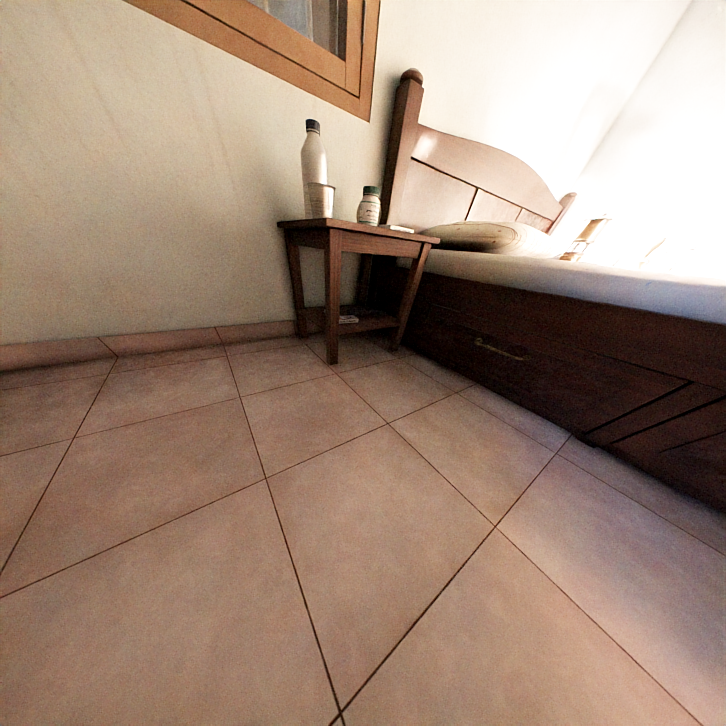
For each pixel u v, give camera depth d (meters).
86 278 0.543
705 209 1.008
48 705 0.189
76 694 0.194
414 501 0.375
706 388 0.361
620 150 1.135
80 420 0.458
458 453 0.477
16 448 0.391
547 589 0.289
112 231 0.512
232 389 0.599
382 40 0.524
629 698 0.220
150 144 0.458
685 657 0.248
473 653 0.236
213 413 0.513
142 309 0.644
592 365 0.469
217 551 0.291
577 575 0.305
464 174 0.825
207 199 0.557
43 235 0.467
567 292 0.484
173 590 0.256
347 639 0.236
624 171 1.147
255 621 0.241
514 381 0.619
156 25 0.379
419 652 0.233
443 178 0.805
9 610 0.231
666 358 0.381
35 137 0.391
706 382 0.357
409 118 0.607
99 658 0.211
